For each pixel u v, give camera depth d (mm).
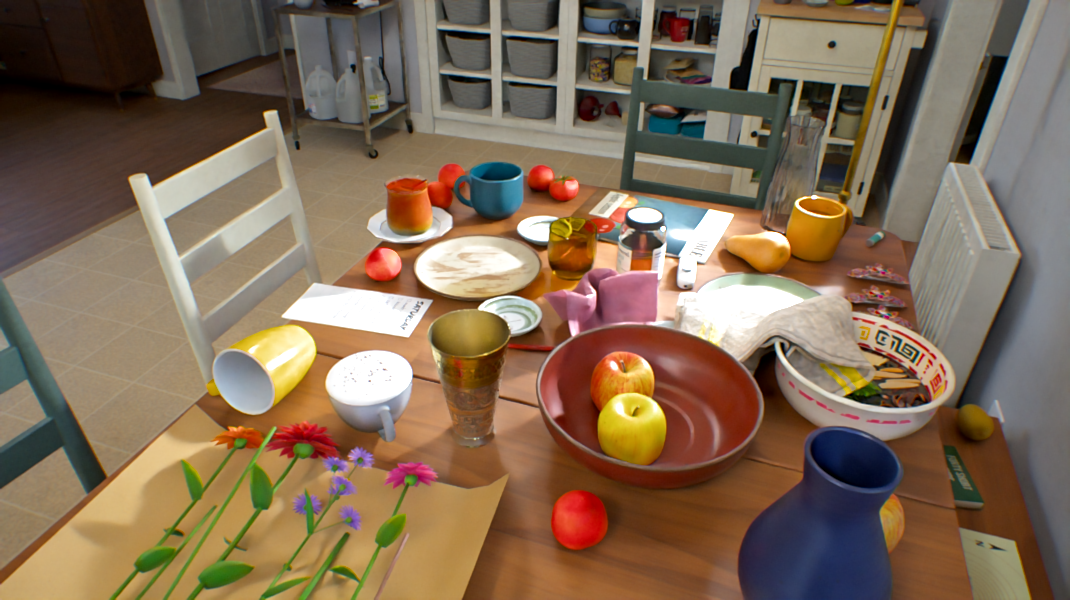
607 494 757
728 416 826
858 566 524
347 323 1023
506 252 1195
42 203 3106
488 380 754
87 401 1998
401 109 3795
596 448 797
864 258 1212
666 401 869
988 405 1447
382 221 1287
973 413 1253
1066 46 1416
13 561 677
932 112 2631
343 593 650
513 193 1283
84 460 1078
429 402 880
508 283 1109
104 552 674
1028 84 1590
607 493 758
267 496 696
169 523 715
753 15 3104
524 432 837
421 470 720
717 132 3399
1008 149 1635
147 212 1113
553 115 3810
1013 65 1662
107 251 2744
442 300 1081
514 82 3749
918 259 1827
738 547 701
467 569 636
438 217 1302
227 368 859
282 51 3439
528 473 781
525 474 780
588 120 3740
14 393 2024
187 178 1181
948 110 2610
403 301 1075
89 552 667
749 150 1675
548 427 760
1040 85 1515
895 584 667
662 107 3496
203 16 4792
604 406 824
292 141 3808
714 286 1095
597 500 692
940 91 2587
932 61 2584
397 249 1218
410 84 3845
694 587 662
